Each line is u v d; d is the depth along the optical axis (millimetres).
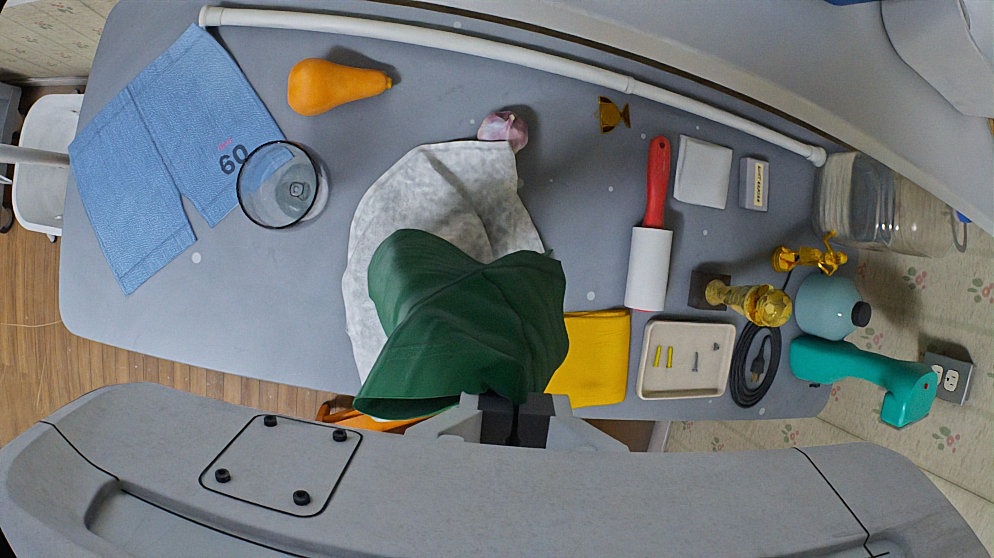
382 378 170
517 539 70
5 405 1062
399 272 352
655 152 616
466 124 597
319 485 76
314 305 582
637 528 73
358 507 73
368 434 96
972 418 518
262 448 83
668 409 699
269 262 565
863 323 621
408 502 76
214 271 550
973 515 448
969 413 528
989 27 169
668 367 677
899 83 186
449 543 68
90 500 53
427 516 73
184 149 522
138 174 510
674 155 658
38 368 1104
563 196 631
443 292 206
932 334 650
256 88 537
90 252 504
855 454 92
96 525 51
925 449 607
